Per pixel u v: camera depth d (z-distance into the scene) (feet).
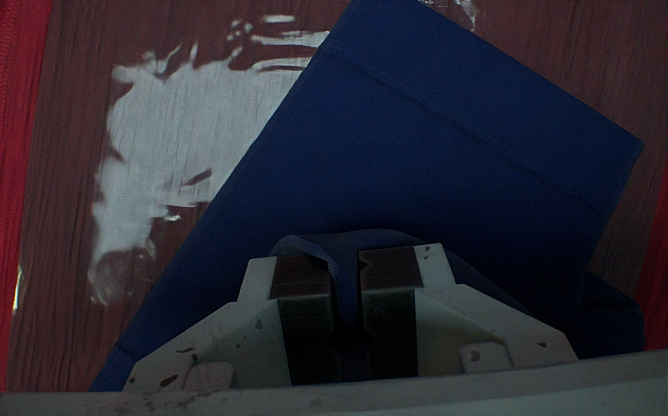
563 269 0.535
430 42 0.518
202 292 0.558
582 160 0.528
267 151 0.539
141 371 0.240
